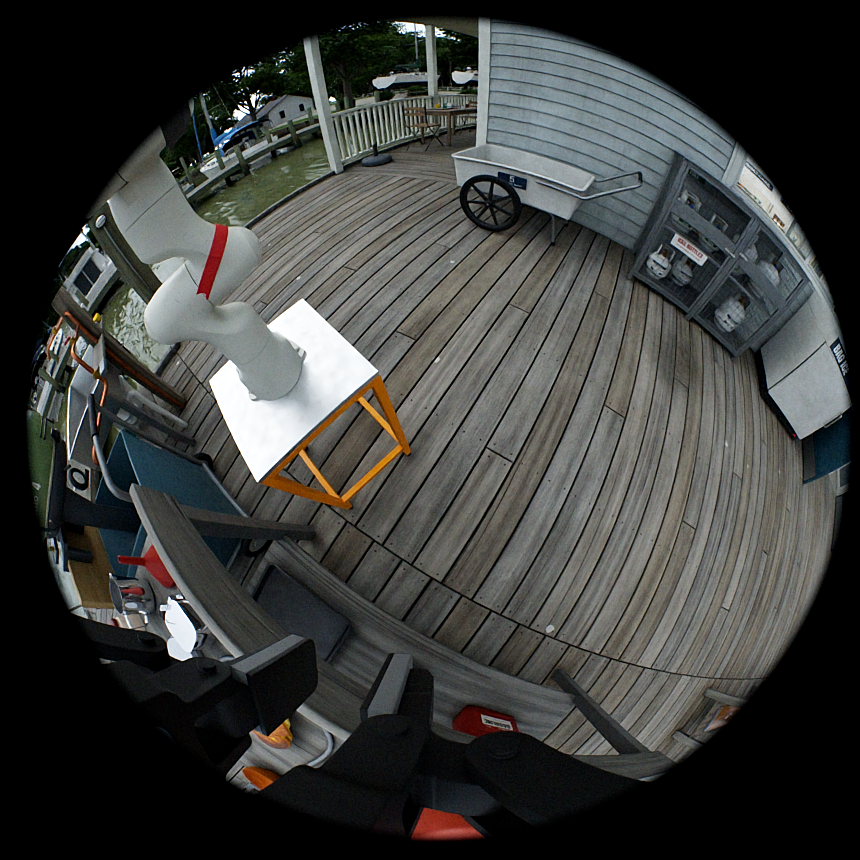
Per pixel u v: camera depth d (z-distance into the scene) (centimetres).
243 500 118.8
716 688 55.5
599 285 165.5
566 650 92.3
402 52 1075.6
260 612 35.8
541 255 175.6
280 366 56.3
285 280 174.1
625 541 108.3
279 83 740.0
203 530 50.0
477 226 191.1
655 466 120.1
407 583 106.7
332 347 65.6
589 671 85.8
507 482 120.8
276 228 211.0
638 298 162.8
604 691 79.4
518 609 101.1
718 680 58.8
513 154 158.6
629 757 17.5
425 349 145.5
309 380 62.5
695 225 94.3
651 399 133.9
